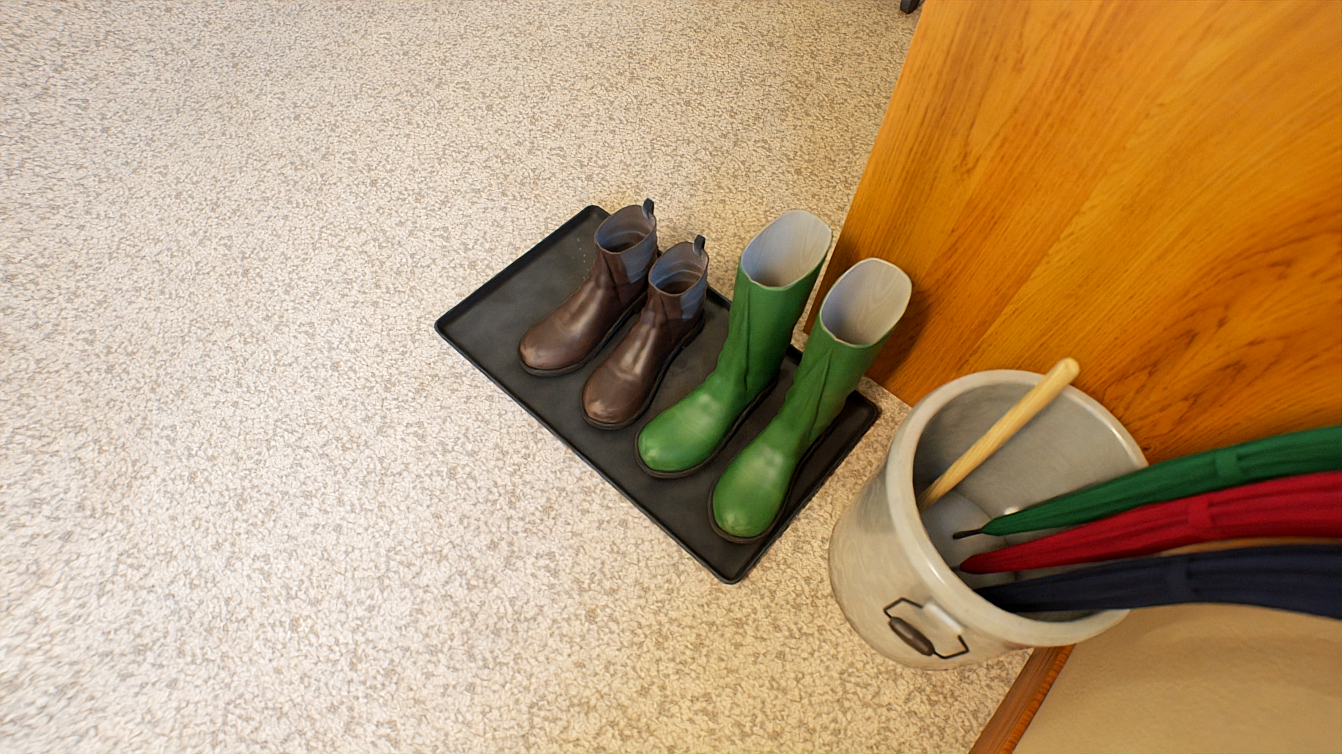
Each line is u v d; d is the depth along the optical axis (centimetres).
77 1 160.9
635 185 139.0
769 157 144.5
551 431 108.9
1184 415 78.7
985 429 90.8
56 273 122.8
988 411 86.6
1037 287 82.8
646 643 96.7
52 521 100.3
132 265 124.5
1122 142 63.4
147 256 125.7
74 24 157.0
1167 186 63.0
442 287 124.7
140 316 119.0
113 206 131.5
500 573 100.5
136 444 106.8
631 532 104.3
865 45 165.2
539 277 126.2
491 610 97.9
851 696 94.2
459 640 95.6
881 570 81.1
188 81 151.0
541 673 94.1
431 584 99.2
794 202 138.6
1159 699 63.3
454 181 137.4
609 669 94.8
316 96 148.9
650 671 94.9
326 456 107.9
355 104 147.7
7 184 132.4
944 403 78.2
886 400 117.4
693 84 154.8
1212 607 66.1
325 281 124.3
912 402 115.6
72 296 120.4
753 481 102.5
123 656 91.5
